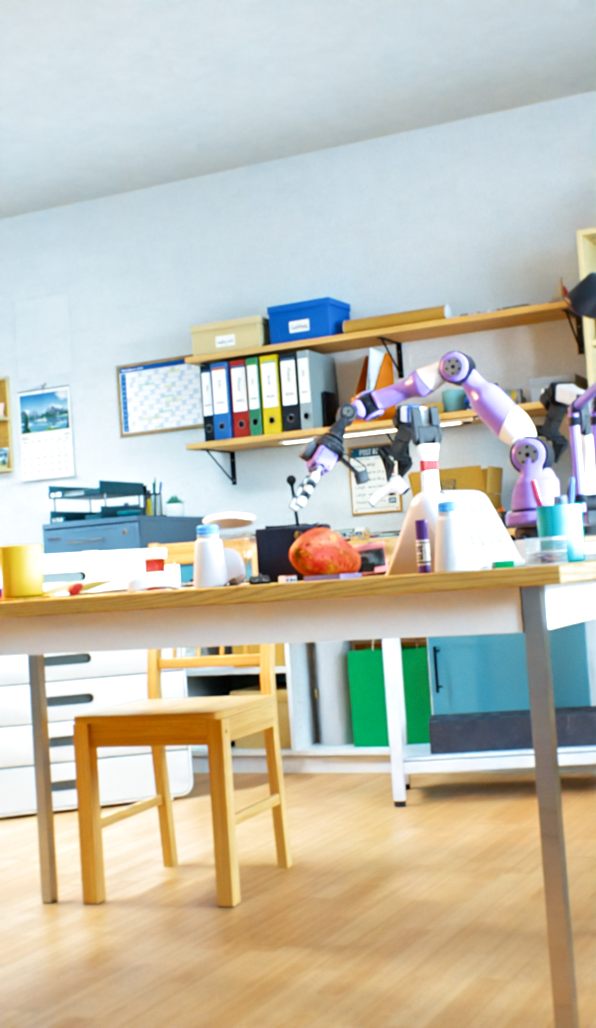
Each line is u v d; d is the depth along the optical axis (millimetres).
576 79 5133
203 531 2348
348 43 4628
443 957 2596
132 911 3135
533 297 5364
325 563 2308
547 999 2308
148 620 2313
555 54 4862
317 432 5425
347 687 5198
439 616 2088
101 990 2537
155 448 6102
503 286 5418
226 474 5861
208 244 6004
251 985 2503
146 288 6139
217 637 2255
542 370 5343
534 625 2018
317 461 2666
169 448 6071
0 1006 2482
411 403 5577
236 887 3123
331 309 5505
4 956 2823
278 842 3481
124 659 4667
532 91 5232
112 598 2285
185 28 4408
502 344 5415
